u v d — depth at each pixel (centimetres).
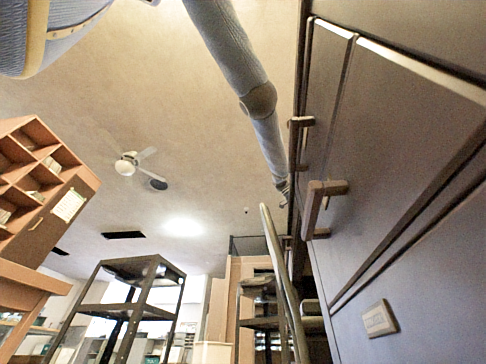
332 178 24.6
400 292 13.1
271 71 238.4
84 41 219.0
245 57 48.6
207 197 424.3
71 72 243.0
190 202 438.6
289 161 36.4
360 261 18.6
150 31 211.3
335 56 20.7
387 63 12.6
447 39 8.5
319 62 26.1
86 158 347.1
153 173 339.3
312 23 27.8
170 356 475.8
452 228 9.0
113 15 202.0
